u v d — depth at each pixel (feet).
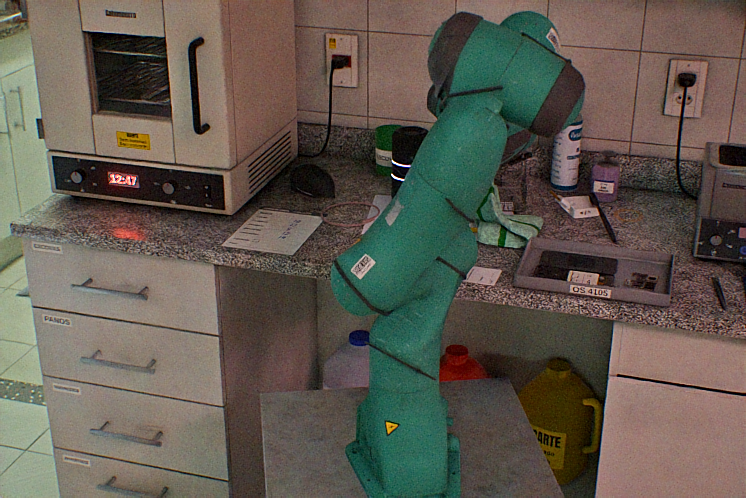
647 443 6.401
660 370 6.246
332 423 5.868
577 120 7.363
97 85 7.474
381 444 5.278
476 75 4.545
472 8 7.533
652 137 7.529
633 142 7.584
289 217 7.146
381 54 7.871
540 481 5.402
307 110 8.232
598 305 6.049
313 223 7.055
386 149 7.761
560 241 6.625
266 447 5.662
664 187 7.610
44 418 10.195
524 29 4.811
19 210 13.017
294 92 7.867
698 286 6.234
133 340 7.250
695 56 7.220
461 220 4.769
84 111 7.052
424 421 5.312
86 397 7.589
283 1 7.433
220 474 7.512
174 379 7.283
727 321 5.860
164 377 7.302
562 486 8.123
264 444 5.686
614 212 7.250
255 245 6.733
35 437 9.909
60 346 7.466
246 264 6.640
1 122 12.454
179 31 6.610
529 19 4.837
